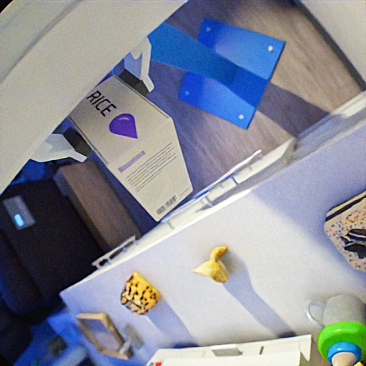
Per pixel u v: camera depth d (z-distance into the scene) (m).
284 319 0.342
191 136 1.327
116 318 0.606
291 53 0.960
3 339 0.859
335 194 0.258
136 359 0.636
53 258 1.178
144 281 0.476
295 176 0.275
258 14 0.970
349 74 0.875
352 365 0.213
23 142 0.101
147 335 0.554
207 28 1.080
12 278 0.987
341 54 0.803
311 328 0.323
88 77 0.105
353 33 0.568
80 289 0.662
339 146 0.242
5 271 0.981
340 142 0.240
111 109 0.131
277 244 0.312
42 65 0.084
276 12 0.933
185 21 1.141
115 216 1.693
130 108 0.129
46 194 1.330
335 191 0.257
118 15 0.093
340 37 0.696
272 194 0.296
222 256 0.364
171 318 0.480
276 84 1.032
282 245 0.309
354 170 0.241
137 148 0.117
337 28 0.660
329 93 0.936
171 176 0.161
